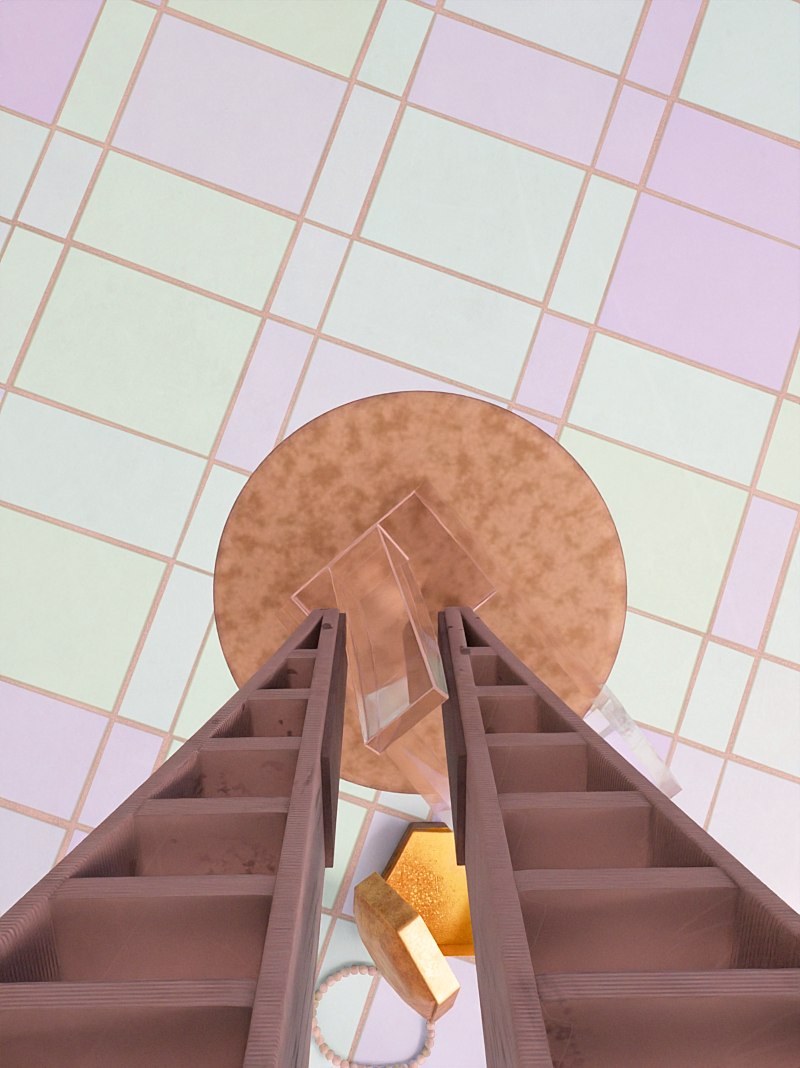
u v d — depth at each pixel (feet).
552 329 1.742
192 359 1.688
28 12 1.722
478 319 1.733
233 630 0.568
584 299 1.752
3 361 1.663
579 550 0.554
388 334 1.718
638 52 1.803
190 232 1.708
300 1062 0.252
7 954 0.244
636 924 0.265
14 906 0.254
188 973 0.268
